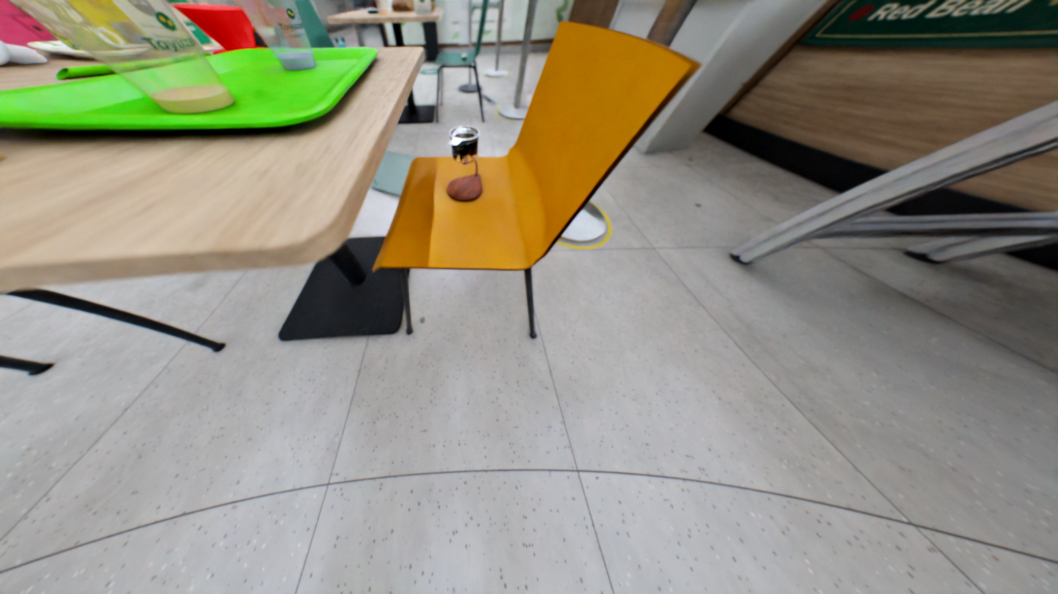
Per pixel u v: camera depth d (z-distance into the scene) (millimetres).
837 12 1232
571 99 430
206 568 510
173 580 509
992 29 993
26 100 266
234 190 183
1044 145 567
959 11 1033
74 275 151
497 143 1679
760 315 795
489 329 763
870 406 662
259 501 548
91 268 147
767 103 1418
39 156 221
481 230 511
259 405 653
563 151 434
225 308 848
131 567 525
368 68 469
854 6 1198
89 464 622
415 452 575
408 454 574
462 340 741
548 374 674
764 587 491
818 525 538
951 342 773
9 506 602
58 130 257
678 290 850
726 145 1558
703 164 1413
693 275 892
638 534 508
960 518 569
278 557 505
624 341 733
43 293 521
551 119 498
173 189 186
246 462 587
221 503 554
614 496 534
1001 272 928
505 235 498
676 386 659
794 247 983
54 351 799
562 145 442
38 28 1681
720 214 1116
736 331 759
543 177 511
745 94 1505
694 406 633
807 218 769
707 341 737
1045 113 559
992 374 730
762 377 683
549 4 3543
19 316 887
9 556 561
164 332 651
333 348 738
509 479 545
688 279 880
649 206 1164
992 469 617
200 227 155
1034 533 572
